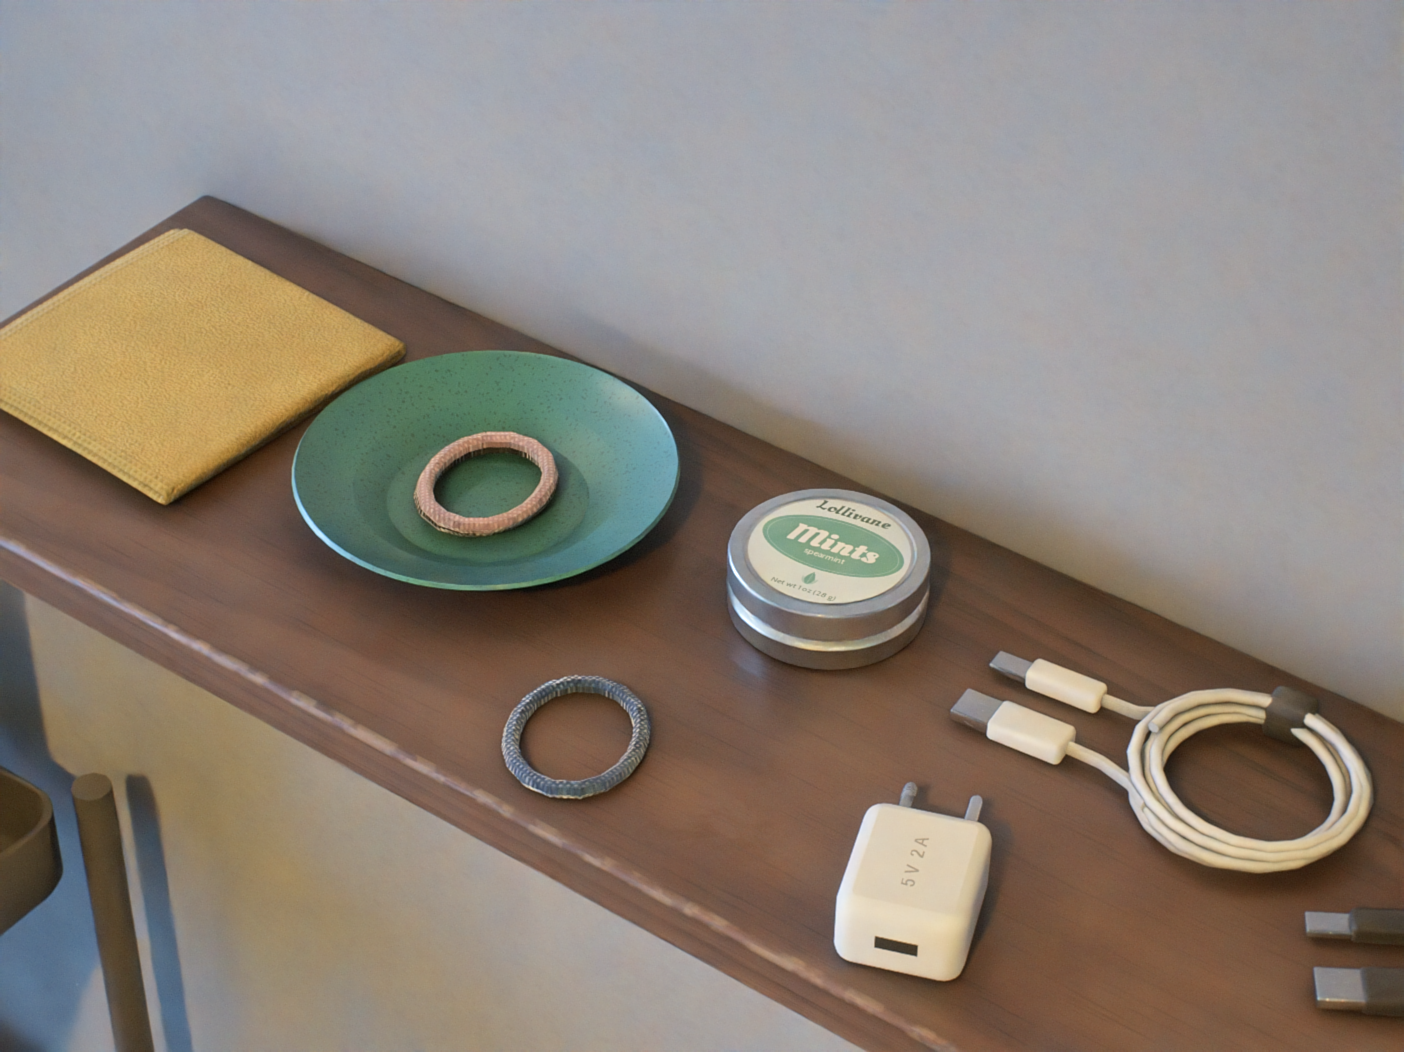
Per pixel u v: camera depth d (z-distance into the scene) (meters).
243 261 1.044
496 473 0.959
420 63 0.990
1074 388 0.889
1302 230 0.809
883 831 0.805
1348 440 0.837
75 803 1.299
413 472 0.959
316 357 1.000
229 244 1.069
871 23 0.863
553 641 0.901
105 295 1.025
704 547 0.937
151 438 0.963
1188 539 0.893
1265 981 0.796
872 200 0.899
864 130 0.886
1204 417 0.864
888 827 0.807
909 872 0.793
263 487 0.959
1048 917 0.814
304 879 1.316
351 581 0.922
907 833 0.805
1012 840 0.837
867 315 0.925
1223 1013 0.787
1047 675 0.881
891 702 0.882
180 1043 1.474
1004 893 0.821
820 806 0.847
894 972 0.797
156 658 0.916
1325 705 0.883
